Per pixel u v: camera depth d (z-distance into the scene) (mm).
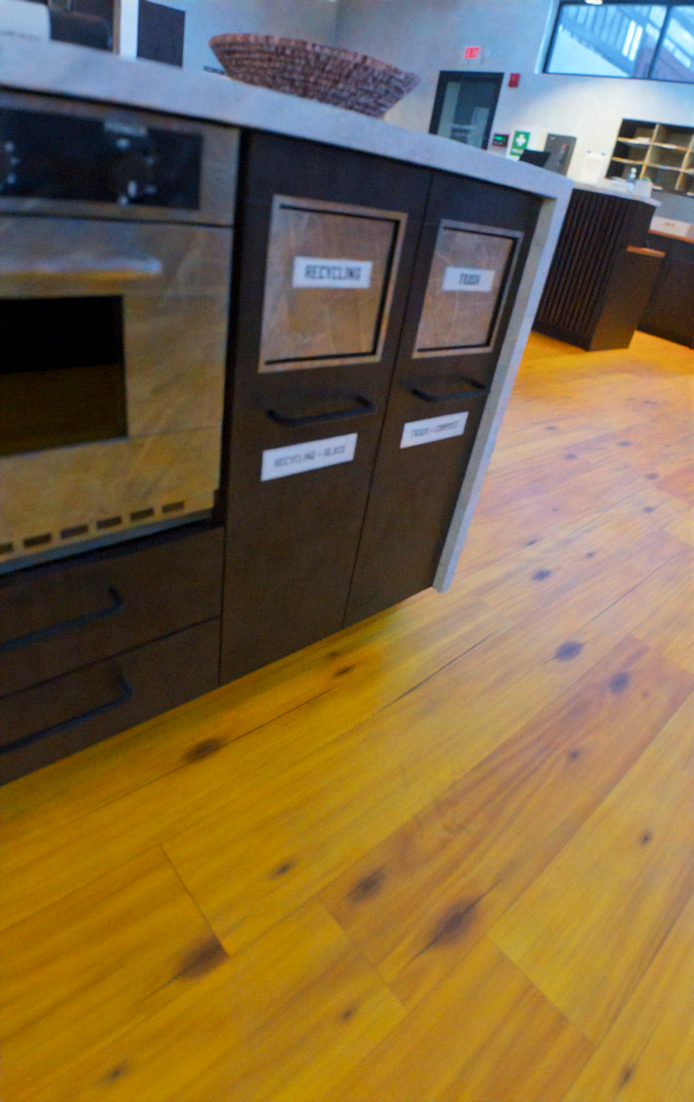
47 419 537
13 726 637
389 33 6967
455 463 998
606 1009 639
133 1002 575
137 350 524
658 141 4955
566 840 836
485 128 6394
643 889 782
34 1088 488
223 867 724
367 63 683
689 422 2934
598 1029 618
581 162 5717
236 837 762
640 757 995
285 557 817
